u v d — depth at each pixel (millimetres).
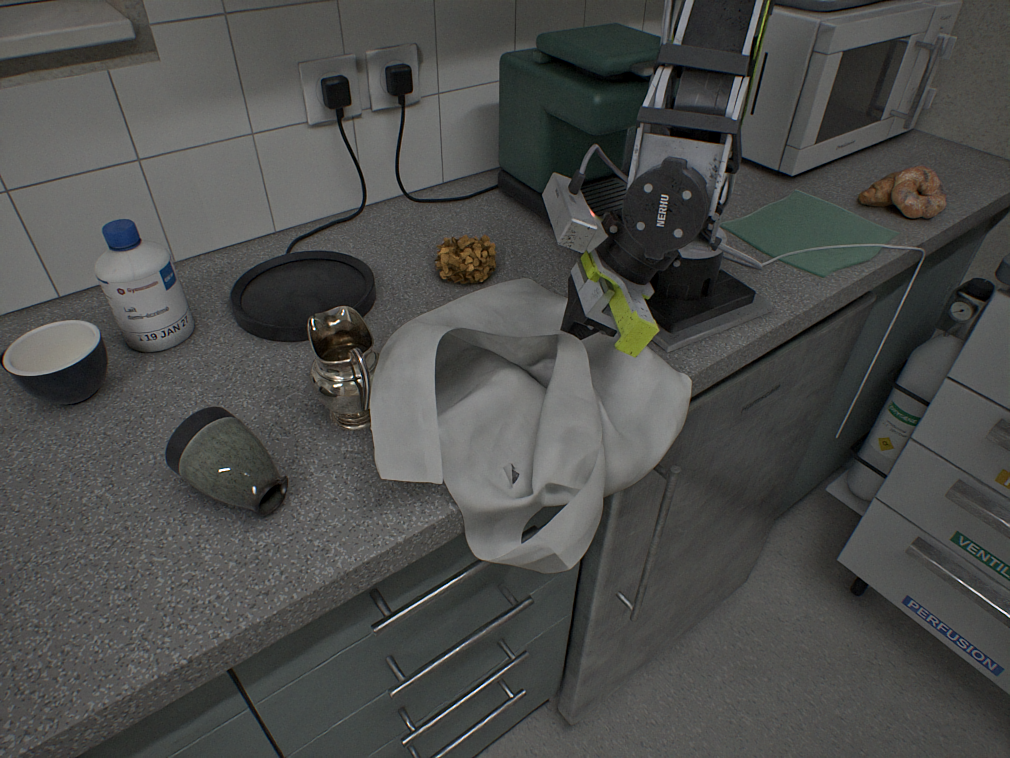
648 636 1226
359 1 866
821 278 894
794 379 949
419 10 923
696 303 797
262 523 570
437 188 1097
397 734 870
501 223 1003
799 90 1052
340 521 573
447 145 1075
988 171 1198
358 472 617
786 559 1600
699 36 514
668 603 1185
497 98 1085
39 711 443
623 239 550
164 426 660
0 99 690
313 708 699
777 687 1357
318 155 949
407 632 734
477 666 908
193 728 589
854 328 994
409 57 943
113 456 628
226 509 581
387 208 1039
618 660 1190
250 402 689
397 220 1007
